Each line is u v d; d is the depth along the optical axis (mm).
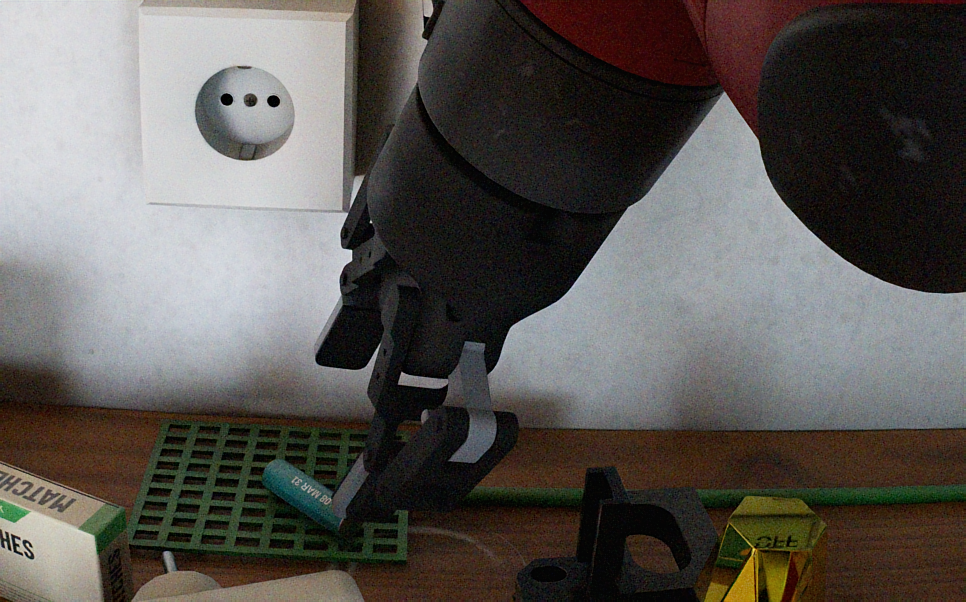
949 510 545
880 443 597
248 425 585
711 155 557
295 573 496
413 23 535
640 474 571
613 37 321
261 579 491
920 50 163
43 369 593
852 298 583
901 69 168
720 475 571
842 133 189
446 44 360
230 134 526
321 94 501
